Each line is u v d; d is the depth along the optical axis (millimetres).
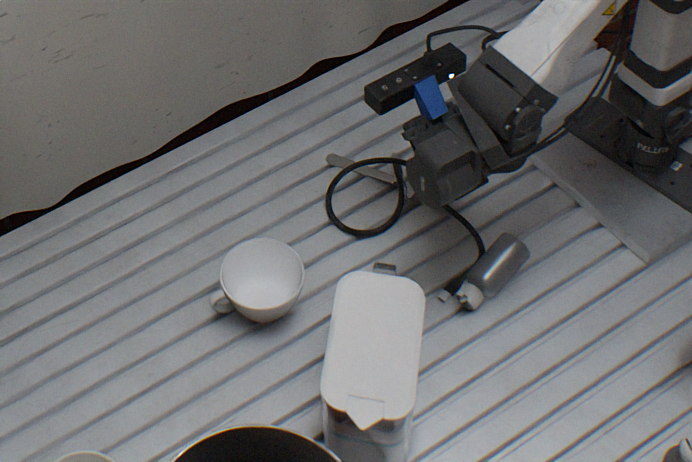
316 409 1140
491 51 1068
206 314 1240
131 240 1329
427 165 1072
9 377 1203
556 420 1106
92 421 1158
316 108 1465
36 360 1216
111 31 1273
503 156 1064
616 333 1185
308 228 1317
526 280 1233
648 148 1276
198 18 1352
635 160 1300
